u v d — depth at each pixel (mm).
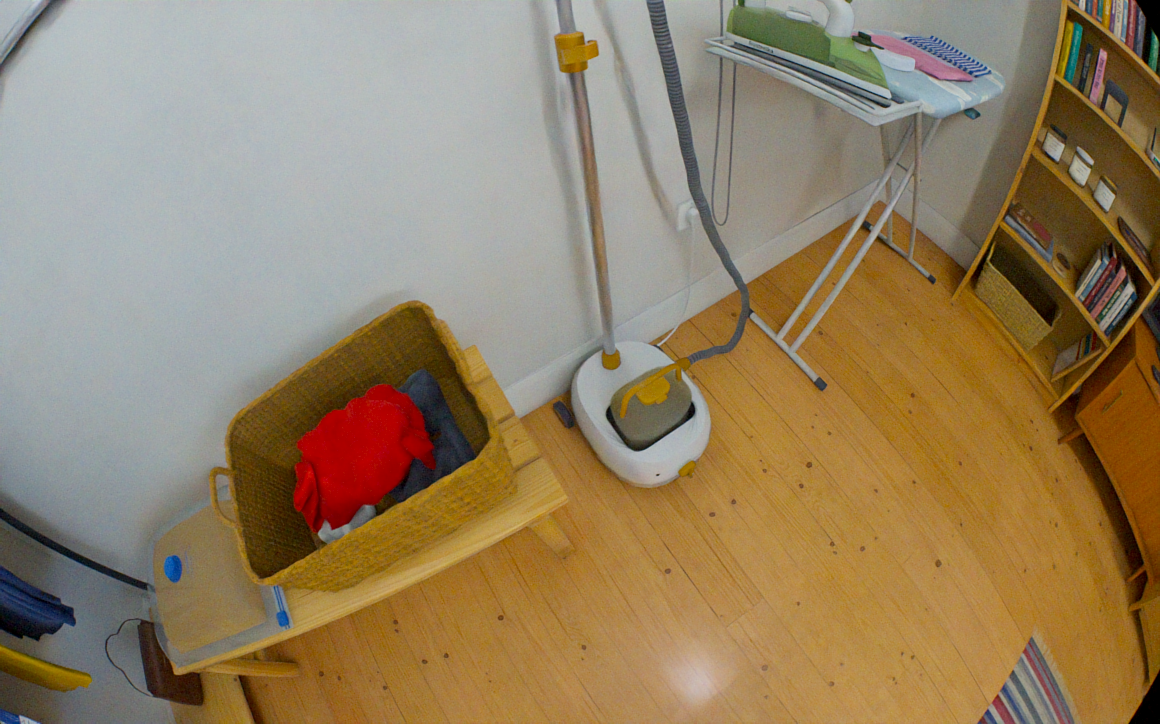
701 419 991
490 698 811
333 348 642
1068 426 801
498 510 661
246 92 385
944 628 658
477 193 714
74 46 140
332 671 856
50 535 463
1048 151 570
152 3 198
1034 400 916
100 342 429
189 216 442
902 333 1201
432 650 894
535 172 742
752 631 822
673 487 1071
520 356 1089
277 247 572
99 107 235
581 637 886
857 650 717
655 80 707
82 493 518
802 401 1141
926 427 1003
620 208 910
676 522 1018
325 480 549
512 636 904
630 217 945
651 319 1251
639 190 899
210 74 332
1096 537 513
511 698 808
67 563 540
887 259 1395
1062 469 734
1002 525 748
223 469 518
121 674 505
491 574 1004
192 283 508
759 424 1127
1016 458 840
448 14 461
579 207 853
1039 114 515
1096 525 537
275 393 625
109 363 460
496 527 645
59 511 473
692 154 687
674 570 949
